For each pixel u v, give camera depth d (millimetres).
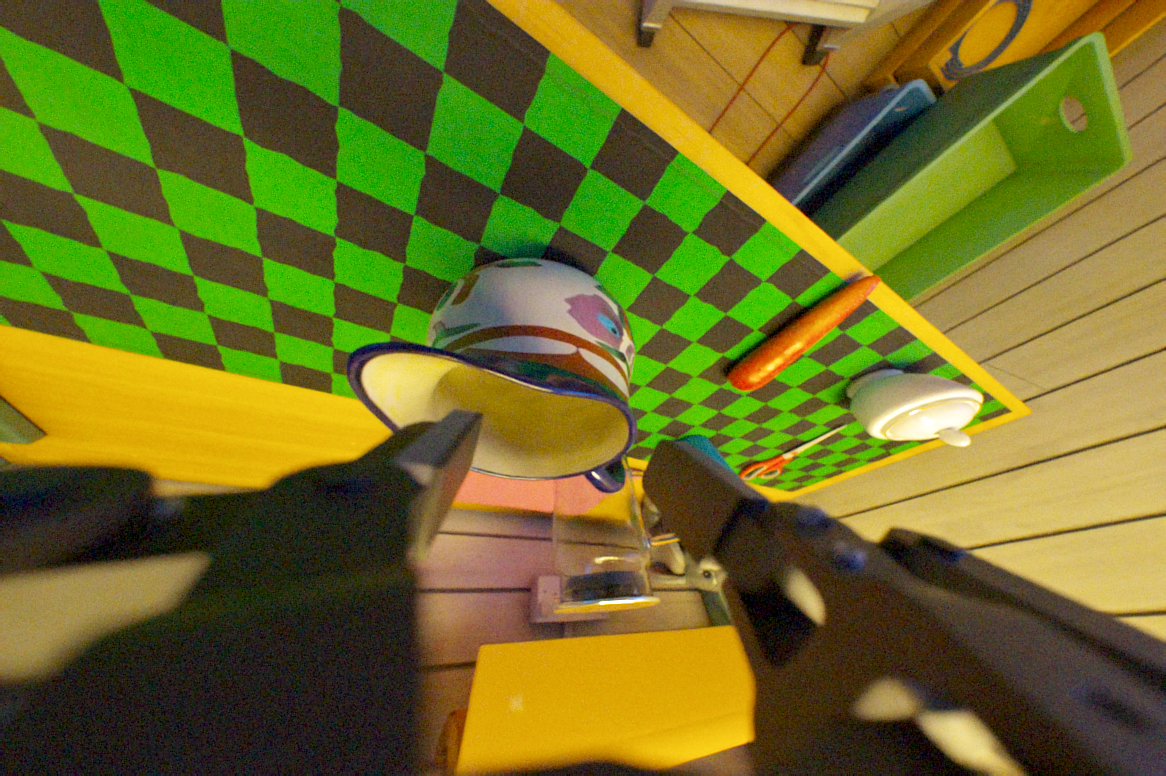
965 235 646
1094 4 636
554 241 223
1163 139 526
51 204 187
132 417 346
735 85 702
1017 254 622
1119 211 534
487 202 201
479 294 160
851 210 580
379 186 190
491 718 315
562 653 386
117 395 318
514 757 303
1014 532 489
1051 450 492
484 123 171
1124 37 575
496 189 195
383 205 198
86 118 159
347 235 211
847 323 304
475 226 212
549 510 639
